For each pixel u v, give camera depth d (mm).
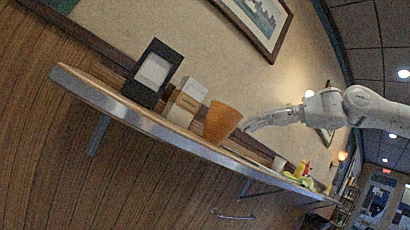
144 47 541
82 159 485
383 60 1224
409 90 1211
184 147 318
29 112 373
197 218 783
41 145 402
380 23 942
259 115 407
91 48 451
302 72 1047
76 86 208
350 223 3622
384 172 3480
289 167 1123
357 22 1114
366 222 3245
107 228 551
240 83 776
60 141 438
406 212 2451
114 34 480
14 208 342
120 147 553
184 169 699
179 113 521
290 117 408
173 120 515
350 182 2872
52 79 186
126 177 576
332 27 1264
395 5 715
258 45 768
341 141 1863
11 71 317
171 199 689
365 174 4003
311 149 1312
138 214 618
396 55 1051
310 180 844
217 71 704
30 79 358
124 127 551
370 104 279
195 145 329
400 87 1293
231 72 741
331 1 1117
